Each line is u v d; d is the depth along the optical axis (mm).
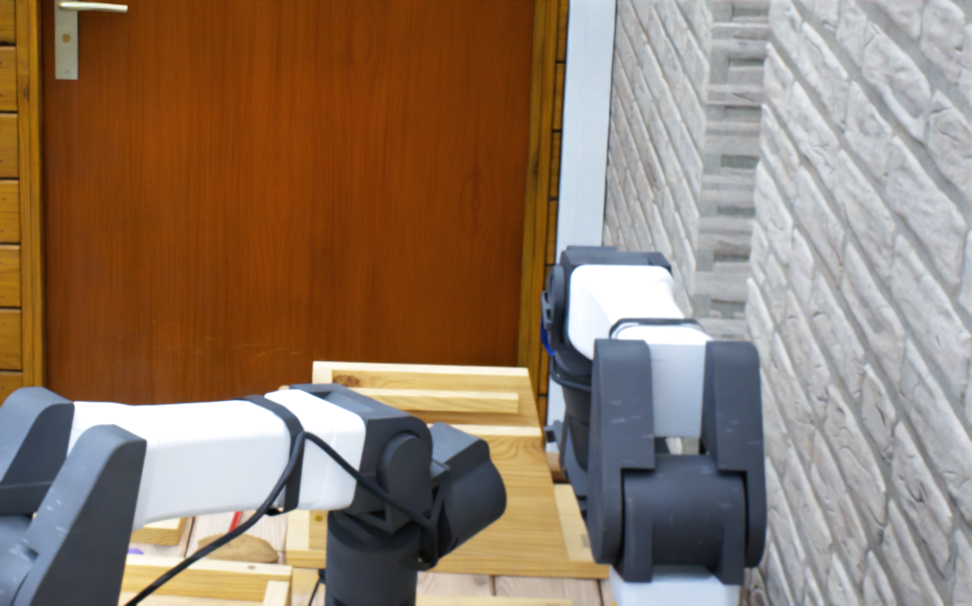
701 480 1148
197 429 1112
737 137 2518
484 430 1842
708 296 2574
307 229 3877
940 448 1373
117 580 1059
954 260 1348
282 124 3829
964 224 1341
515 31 3739
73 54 3827
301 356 3945
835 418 1701
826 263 1763
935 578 1385
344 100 3805
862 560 1595
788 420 1923
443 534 1273
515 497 1848
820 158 1799
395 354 3924
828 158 1768
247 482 1141
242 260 3906
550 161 3759
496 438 1835
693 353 1188
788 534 1899
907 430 1474
